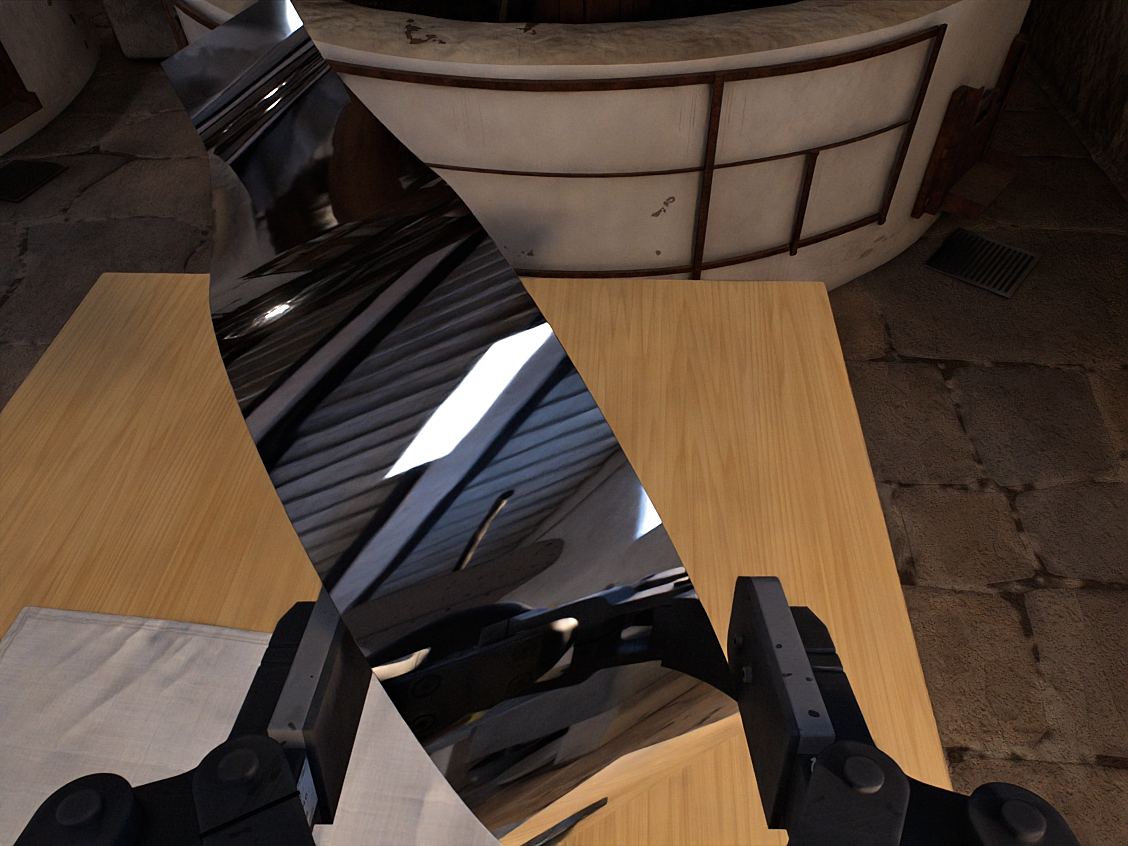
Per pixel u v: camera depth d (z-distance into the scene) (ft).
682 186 5.097
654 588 0.421
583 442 0.410
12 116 7.840
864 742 0.390
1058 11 8.011
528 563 0.406
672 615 0.429
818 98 4.859
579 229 5.317
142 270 6.689
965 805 0.361
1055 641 4.172
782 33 4.643
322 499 0.402
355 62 4.855
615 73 4.557
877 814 0.339
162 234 7.038
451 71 4.680
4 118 7.811
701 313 2.412
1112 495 4.769
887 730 1.557
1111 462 4.940
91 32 9.655
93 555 1.908
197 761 1.568
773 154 5.052
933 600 4.353
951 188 6.331
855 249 5.998
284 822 0.334
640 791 0.521
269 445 0.412
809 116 4.930
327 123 0.747
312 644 0.425
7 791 1.545
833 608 1.737
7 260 6.870
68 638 1.760
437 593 0.401
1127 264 6.219
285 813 0.337
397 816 1.485
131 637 1.755
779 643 0.428
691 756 0.515
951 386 5.438
